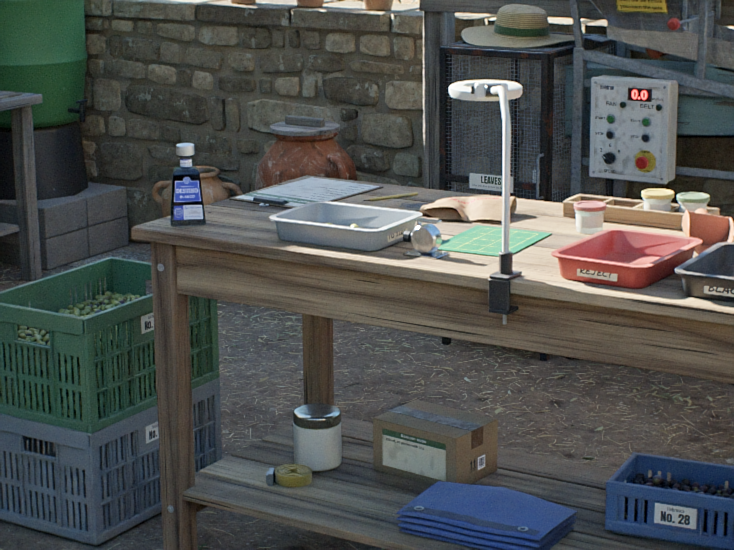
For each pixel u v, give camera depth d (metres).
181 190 3.769
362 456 4.134
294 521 3.761
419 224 3.496
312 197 4.060
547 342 3.329
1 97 6.551
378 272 3.460
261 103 6.904
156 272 3.809
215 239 3.670
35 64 6.897
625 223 3.771
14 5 6.830
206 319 4.480
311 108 6.778
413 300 3.475
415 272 3.412
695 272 3.223
